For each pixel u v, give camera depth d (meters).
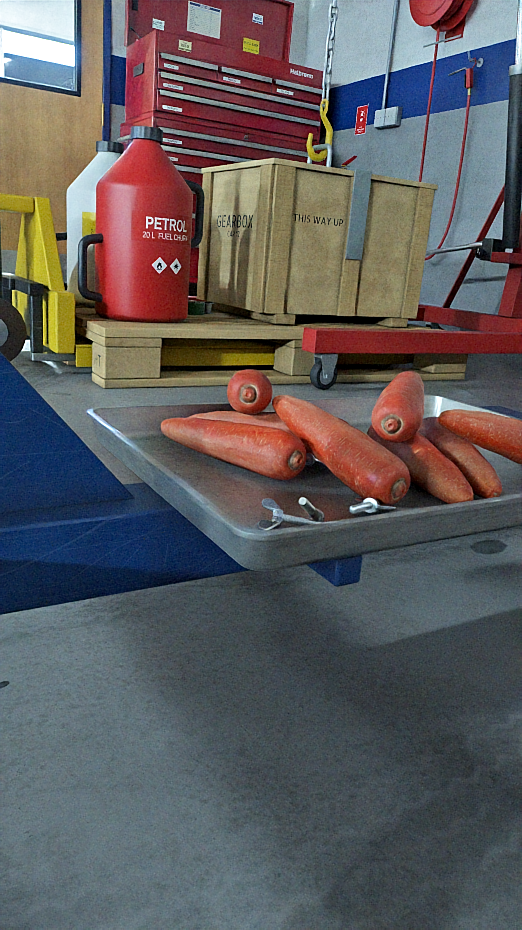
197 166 3.702
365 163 3.962
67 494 0.463
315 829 0.423
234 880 0.384
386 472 0.483
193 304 2.089
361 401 0.763
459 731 0.524
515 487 0.581
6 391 0.424
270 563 0.384
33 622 0.624
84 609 0.653
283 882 0.385
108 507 0.469
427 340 1.960
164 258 1.741
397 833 0.425
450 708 0.550
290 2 4.175
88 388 1.632
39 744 0.474
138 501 0.484
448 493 0.503
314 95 3.981
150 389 1.679
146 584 0.484
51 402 1.463
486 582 0.780
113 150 2.025
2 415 0.427
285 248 1.961
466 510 0.442
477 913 0.376
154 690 0.542
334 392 1.835
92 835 0.405
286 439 0.523
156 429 0.646
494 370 2.509
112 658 0.580
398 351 1.918
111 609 0.657
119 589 0.475
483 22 3.173
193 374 1.802
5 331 1.785
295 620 0.664
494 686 0.585
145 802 0.432
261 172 1.927
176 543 0.487
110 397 1.556
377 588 0.744
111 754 0.471
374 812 0.440
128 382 1.668
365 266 2.131
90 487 0.470
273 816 0.430
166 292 1.771
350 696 0.555
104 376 1.635
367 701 0.550
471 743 0.511
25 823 0.410
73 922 0.353
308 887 0.383
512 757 0.500
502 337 2.108
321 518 0.458
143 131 1.713
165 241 1.729
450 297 3.082
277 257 1.957
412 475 0.544
